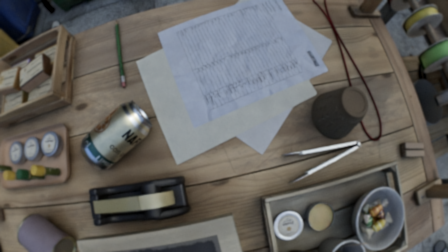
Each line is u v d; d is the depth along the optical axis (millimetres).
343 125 314
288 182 342
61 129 350
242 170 345
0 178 318
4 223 294
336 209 332
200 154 349
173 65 383
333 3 438
